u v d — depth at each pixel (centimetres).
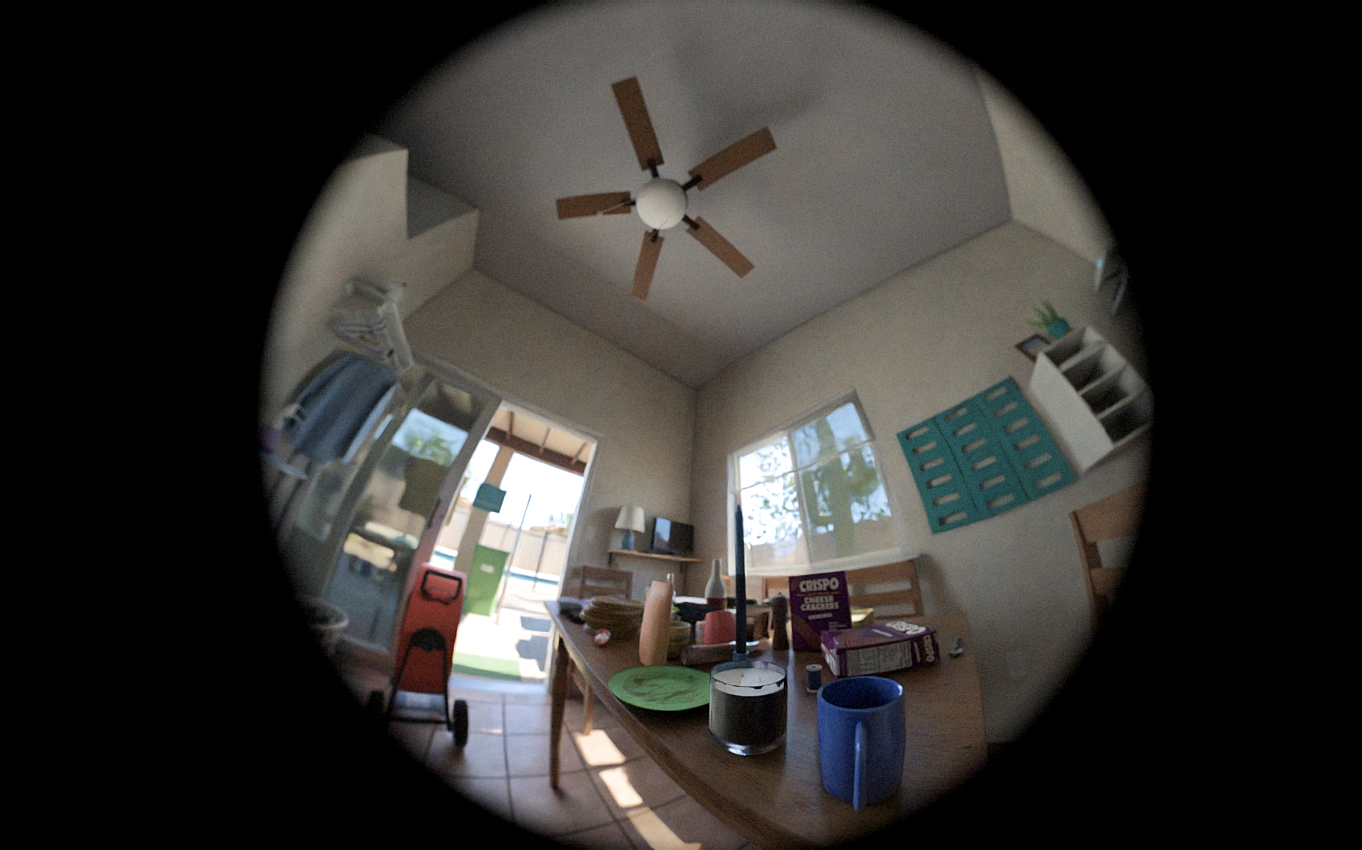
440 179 96.9
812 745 13.6
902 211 105.7
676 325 251.2
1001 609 46.0
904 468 106.5
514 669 103.5
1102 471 30.1
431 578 63.9
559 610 70.3
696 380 320.5
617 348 272.6
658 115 85.0
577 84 64.0
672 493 235.6
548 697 85.7
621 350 275.6
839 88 57.5
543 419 185.0
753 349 264.9
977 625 50.2
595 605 58.8
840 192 109.7
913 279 134.0
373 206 44.6
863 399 141.9
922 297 125.2
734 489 214.8
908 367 122.6
